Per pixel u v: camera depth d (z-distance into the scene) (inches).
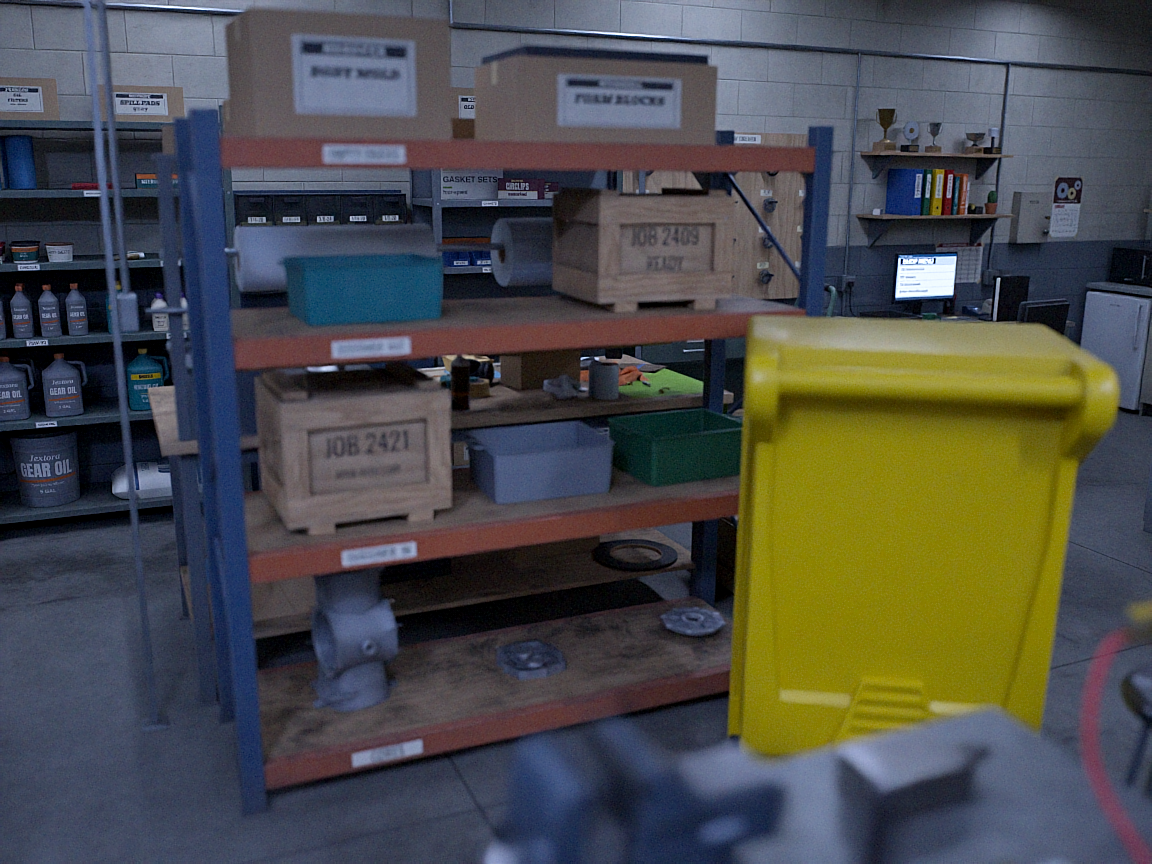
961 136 285.45
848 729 108.16
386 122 106.58
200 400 122.27
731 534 170.17
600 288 121.02
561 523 120.77
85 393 211.29
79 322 192.44
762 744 110.91
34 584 174.62
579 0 234.13
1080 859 42.92
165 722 131.50
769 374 95.91
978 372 98.47
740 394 273.67
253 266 127.08
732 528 169.75
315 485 112.56
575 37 235.69
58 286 204.93
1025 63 287.45
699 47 248.39
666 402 151.96
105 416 196.30
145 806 114.53
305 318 110.88
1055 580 101.56
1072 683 144.17
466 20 225.14
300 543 110.93
